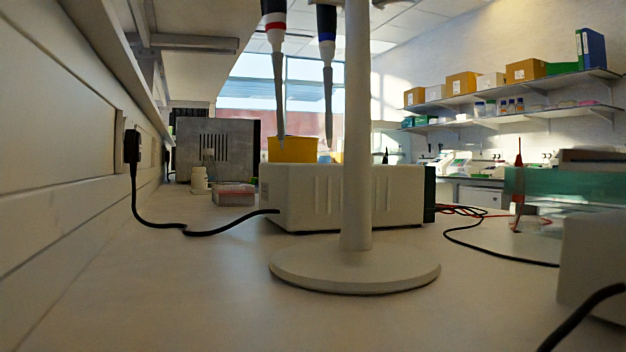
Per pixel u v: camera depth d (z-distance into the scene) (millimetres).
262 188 659
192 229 542
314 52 5833
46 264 215
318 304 261
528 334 194
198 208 789
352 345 197
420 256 347
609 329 183
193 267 344
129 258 359
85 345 172
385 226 563
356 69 341
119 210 519
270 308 252
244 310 246
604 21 2347
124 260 350
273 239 491
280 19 359
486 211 752
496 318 222
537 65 2761
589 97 2546
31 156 197
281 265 323
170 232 511
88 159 341
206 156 1597
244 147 1649
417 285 289
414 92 4410
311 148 777
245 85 6520
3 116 157
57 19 220
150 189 1040
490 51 3608
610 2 2273
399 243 470
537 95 3064
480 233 525
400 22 4382
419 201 577
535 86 2847
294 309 251
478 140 3837
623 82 2249
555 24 2803
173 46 1285
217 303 256
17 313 163
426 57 4698
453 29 4154
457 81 3673
